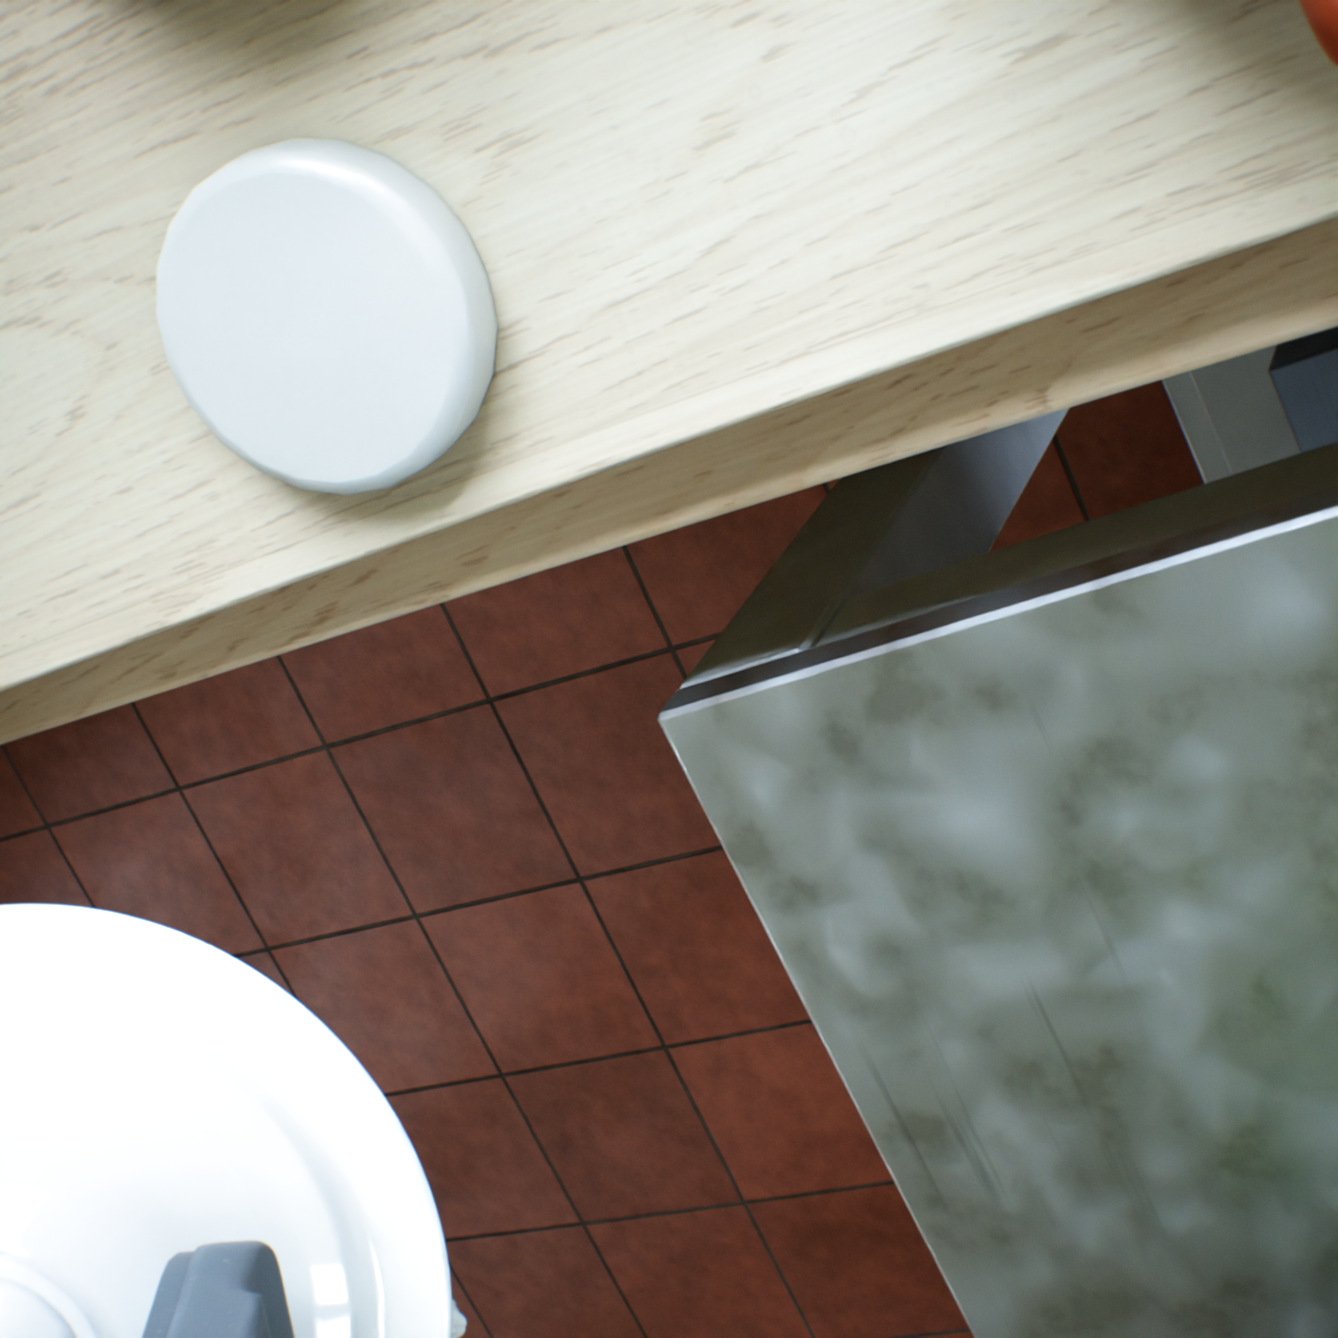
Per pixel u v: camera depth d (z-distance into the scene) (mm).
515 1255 1784
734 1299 1718
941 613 521
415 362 447
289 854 1666
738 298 431
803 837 551
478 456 469
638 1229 1719
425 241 434
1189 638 489
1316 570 471
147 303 481
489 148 434
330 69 438
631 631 1463
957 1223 592
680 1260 1718
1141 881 522
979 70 392
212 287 456
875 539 605
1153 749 505
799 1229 1658
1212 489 518
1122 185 393
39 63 462
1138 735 505
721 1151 1649
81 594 527
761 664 549
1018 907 538
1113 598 491
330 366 454
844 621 556
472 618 1504
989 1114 571
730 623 594
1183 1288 575
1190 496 521
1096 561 504
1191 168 387
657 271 434
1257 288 412
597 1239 1740
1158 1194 564
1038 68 388
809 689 531
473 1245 1796
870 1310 1672
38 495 517
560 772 1537
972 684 514
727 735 545
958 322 417
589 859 1564
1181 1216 564
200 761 1655
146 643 553
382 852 1631
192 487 500
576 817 1551
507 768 1553
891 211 411
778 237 422
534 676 1508
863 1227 1634
